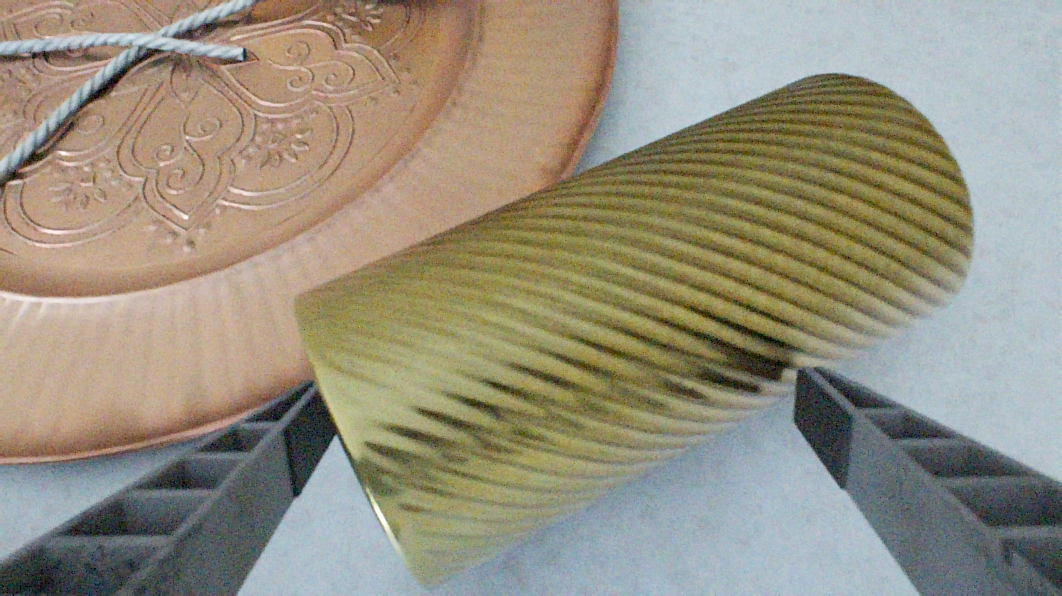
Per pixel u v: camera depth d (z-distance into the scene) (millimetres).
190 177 229
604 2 240
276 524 113
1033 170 208
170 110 245
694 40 245
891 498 98
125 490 98
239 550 100
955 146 215
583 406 120
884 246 132
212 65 254
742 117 147
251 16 267
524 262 126
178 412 176
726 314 125
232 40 261
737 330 126
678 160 138
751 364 130
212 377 181
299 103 242
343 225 204
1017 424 172
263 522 108
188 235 217
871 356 183
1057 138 214
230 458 107
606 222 129
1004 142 214
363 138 232
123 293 197
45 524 176
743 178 132
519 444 118
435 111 231
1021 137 215
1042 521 88
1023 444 169
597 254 125
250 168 229
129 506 97
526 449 119
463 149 215
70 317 195
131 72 256
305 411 126
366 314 122
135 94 250
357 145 231
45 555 85
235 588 98
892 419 111
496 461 117
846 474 113
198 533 89
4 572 81
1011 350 181
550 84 225
